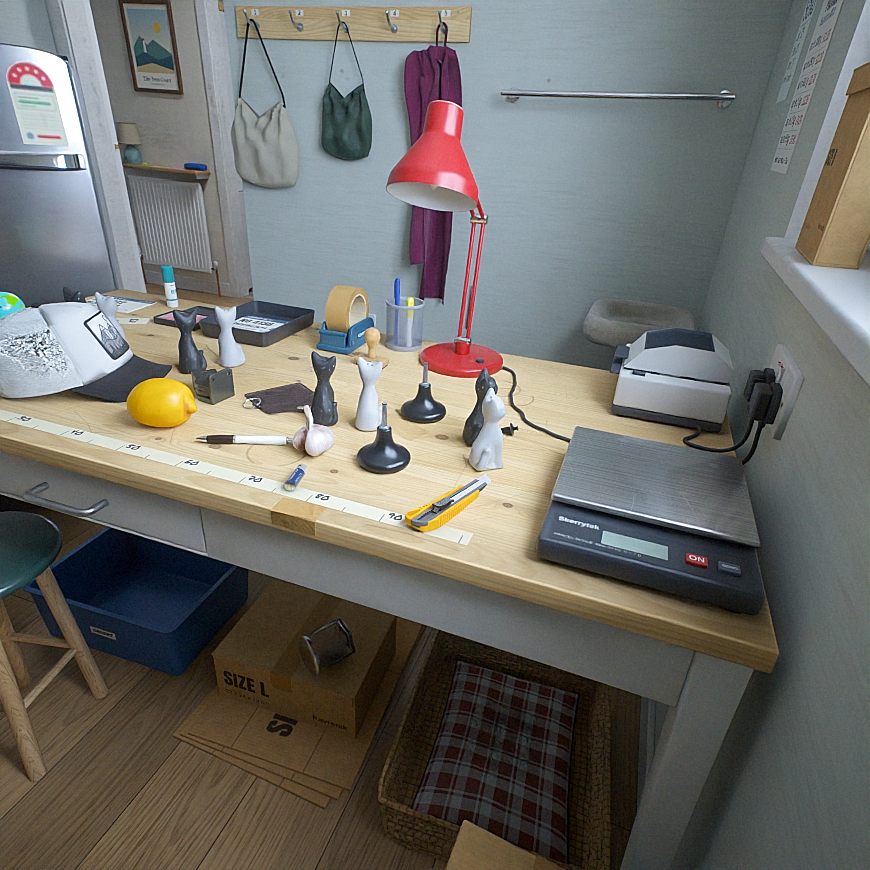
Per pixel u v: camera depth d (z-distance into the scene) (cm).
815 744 48.8
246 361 113.5
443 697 134.9
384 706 130.1
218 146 389.6
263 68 214.2
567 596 60.1
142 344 118.8
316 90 210.7
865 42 87.3
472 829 74.5
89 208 162.5
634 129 181.8
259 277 251.5
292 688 121.3
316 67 207.4
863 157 70.4
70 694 132.2
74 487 85.3
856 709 43.5
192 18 362.6
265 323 133.0
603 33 175.0
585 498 66.3
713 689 59.8
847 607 47.9
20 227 156.8
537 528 69.4
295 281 246.0
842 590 49.4
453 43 189.5
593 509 65.7
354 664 123.9
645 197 188.2
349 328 120.7
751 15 162.5
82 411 90.8
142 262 446.7
